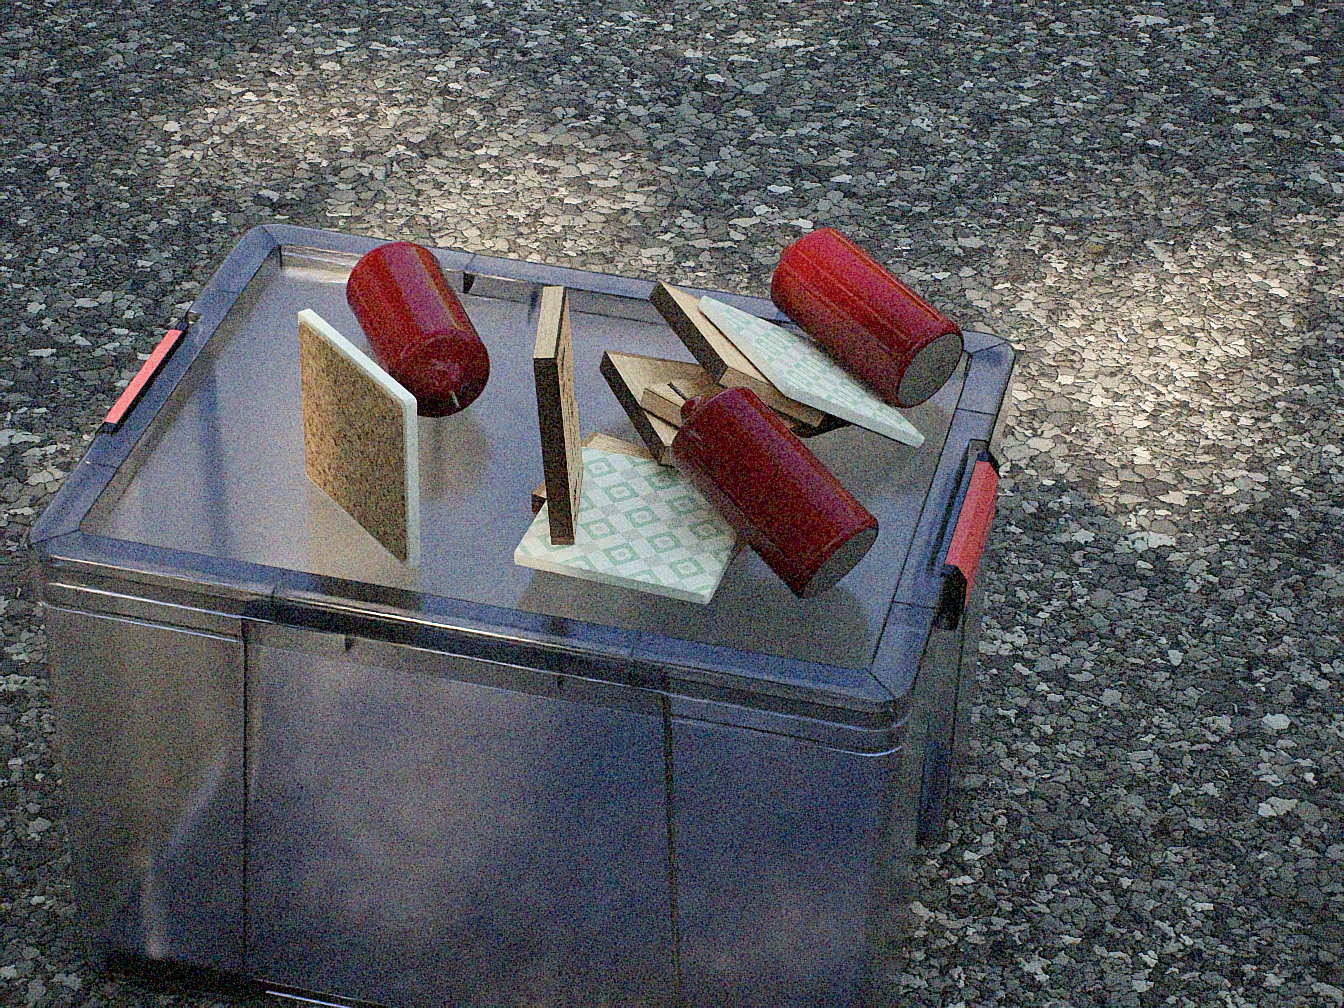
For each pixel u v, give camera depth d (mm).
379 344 1695
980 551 1637
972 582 1622
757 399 1580
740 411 1567
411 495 1564
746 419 1565
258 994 1733
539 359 1514
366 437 1575
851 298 1704
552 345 1522
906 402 1709
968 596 1613
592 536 1583
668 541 1581
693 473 1573
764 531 1553
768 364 1640
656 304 1702
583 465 1633
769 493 1551
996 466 1672
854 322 1701
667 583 1553
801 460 1560
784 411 1644
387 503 1580
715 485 1565
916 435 1680
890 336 1689
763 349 1657
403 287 1705
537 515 1597
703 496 1581
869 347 1695
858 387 1703
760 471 1554
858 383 1712
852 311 1702
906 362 1683
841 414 1648
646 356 1713
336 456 1611
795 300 1724
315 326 1585
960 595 1584
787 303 1731
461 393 1684
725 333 1672
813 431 1677
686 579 1556
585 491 1614
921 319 1691
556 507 1563
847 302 1704
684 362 1722
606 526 1590
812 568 1542
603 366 1703
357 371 1559
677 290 1712
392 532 1587
